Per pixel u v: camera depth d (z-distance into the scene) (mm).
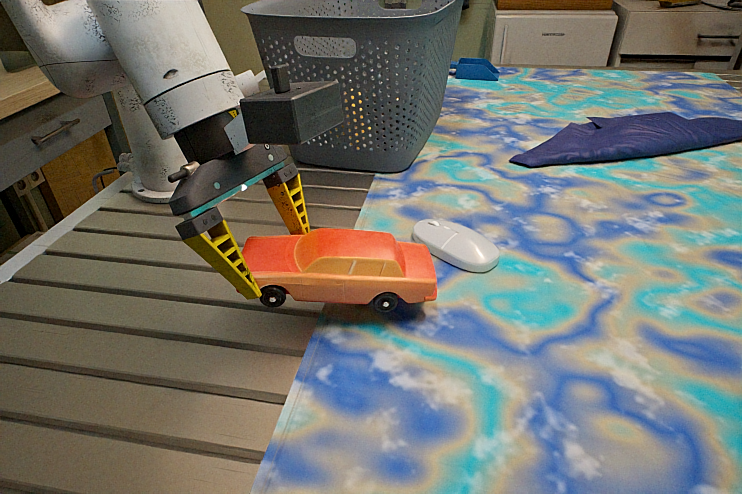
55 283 534
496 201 654
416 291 434
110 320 478
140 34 343
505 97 1012
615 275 519
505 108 956
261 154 424
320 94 345
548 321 463
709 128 804
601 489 329
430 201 658
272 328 464
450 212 633
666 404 384
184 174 368
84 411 391
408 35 587
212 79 365
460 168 740
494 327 458
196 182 363
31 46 382
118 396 402
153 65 350
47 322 490
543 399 390
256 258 425
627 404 385
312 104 337
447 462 347
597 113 923
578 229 594
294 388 404
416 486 333
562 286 505
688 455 348
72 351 445
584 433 364
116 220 635
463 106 971
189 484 339
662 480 333
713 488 328
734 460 344
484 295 496
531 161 731
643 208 631
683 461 344
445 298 494
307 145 733
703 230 586
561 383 403
